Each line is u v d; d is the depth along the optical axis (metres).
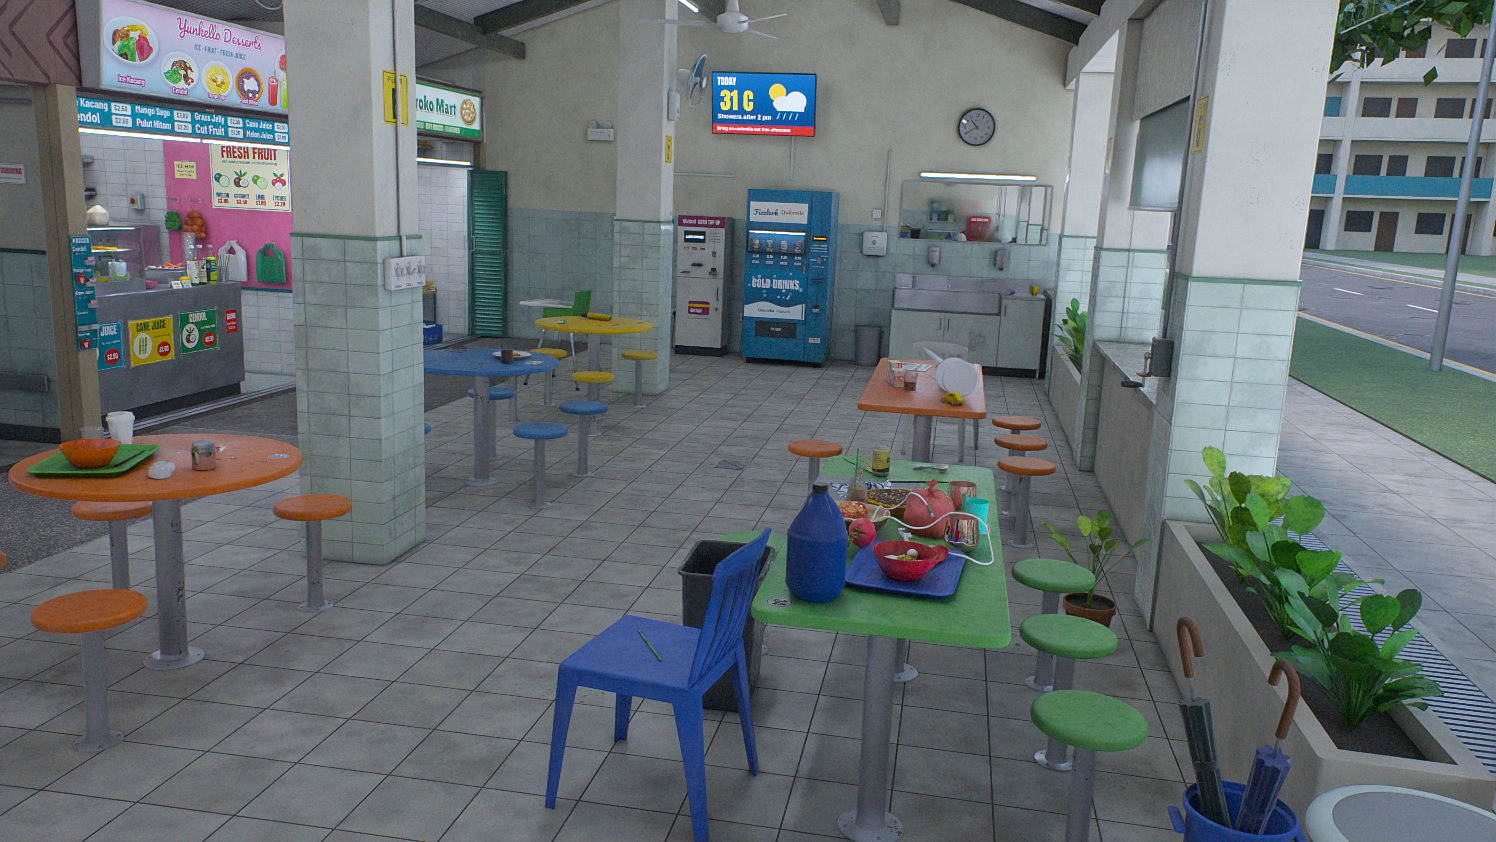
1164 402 4.866
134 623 4.495
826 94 12.054
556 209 12.836
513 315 13.163
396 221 5.138
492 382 10.197
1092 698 3.115
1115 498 6.663
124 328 7.853
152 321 8.111
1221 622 3.716
